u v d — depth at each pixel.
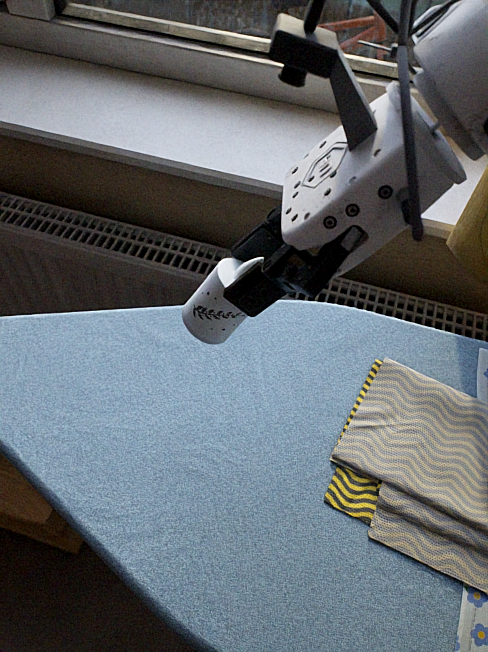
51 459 0.498
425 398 0.533
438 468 0.494
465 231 0.618
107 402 0.533
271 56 0.292
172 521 0.469
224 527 0.467
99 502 0.477
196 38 0.789
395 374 0.551
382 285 0.837
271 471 0.497
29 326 0.583
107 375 0.551
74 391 0.539
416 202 0.271
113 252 0.822
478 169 0.726
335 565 0.452
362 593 0.440
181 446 0.509
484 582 0.444
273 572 0.448
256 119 0.777
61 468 0.493
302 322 0.596
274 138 0.753
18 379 0.545
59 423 0.519
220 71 0.791
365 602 0.436
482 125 0.283
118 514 0.471
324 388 0.549
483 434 0.512
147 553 0.453
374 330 0.593
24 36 0.846
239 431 0.519
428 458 0.500
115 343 0.574
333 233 0.327
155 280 0.835
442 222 0.665
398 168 0.301
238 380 0.552
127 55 0.817
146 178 0.811
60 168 0.852
